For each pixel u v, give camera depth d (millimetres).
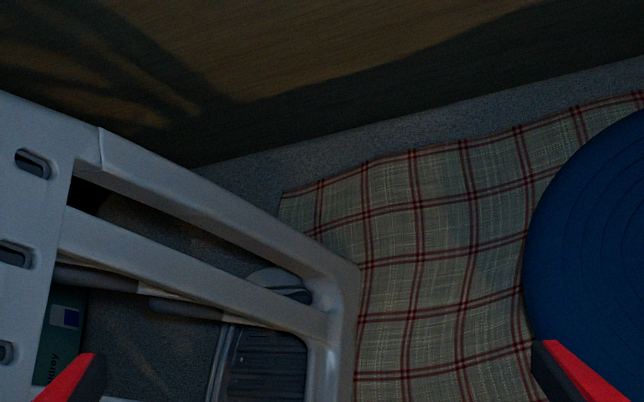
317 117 742
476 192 533
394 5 587
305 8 586
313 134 774
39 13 580
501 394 481
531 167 521
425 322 517
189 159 815
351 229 563
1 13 579
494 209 523
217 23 599
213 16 591
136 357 611
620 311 403
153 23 596
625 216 423
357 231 561
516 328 490
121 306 634
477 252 518
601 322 404
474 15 603
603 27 625
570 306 415
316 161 599
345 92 701
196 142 780
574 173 446
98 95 690
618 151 441
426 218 542
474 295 509
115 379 613
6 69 647
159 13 585
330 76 676
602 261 418
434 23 610
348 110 732
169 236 636
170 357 597
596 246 422
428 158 555
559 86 533
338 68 664
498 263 509
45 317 626
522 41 638
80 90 682
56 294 638
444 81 691
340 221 568
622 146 441
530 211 512
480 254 517
